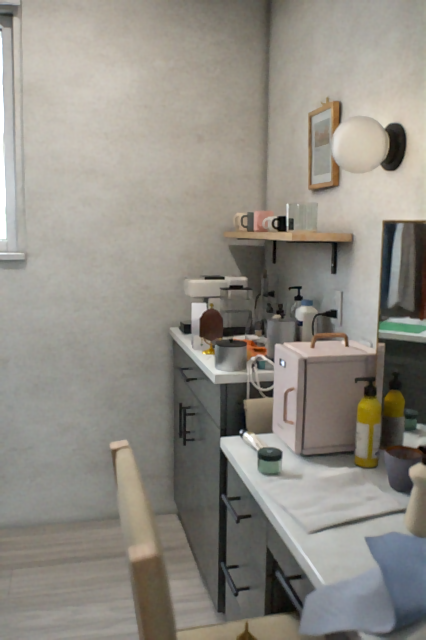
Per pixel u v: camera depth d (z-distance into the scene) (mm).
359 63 1717
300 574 1089
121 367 2570
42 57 2301
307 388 1436
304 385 1442
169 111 2453
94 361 2537
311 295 2129
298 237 1757
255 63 2508
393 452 1316
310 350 1490
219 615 1992
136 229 2495
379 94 1611
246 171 2571
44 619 1949
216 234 2582
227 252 2606
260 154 2574
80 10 2308
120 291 2519
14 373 2463
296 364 1432
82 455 2587
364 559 1005
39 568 2254
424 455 1081
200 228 2561
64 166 2386
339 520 1130
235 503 1544
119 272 2505
